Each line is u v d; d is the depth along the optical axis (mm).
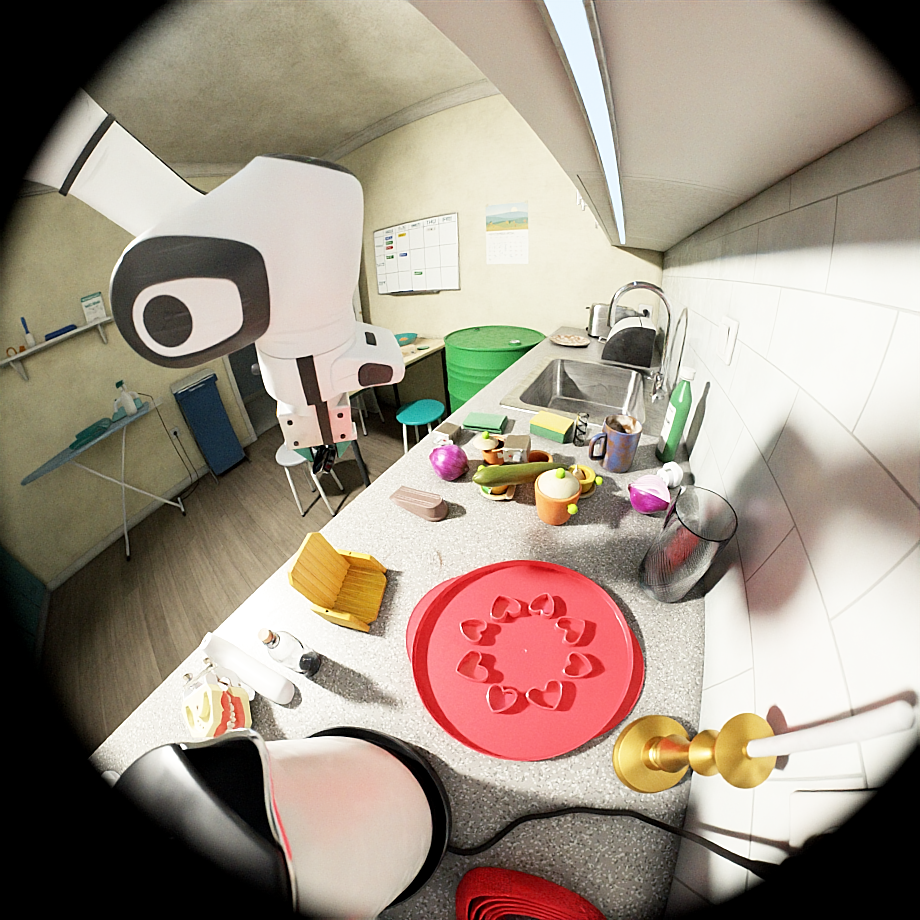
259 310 122
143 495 1152
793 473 181
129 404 885
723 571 266
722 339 410
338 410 241
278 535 1348
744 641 161
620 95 132
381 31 503
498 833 82
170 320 81
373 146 1578
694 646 231
